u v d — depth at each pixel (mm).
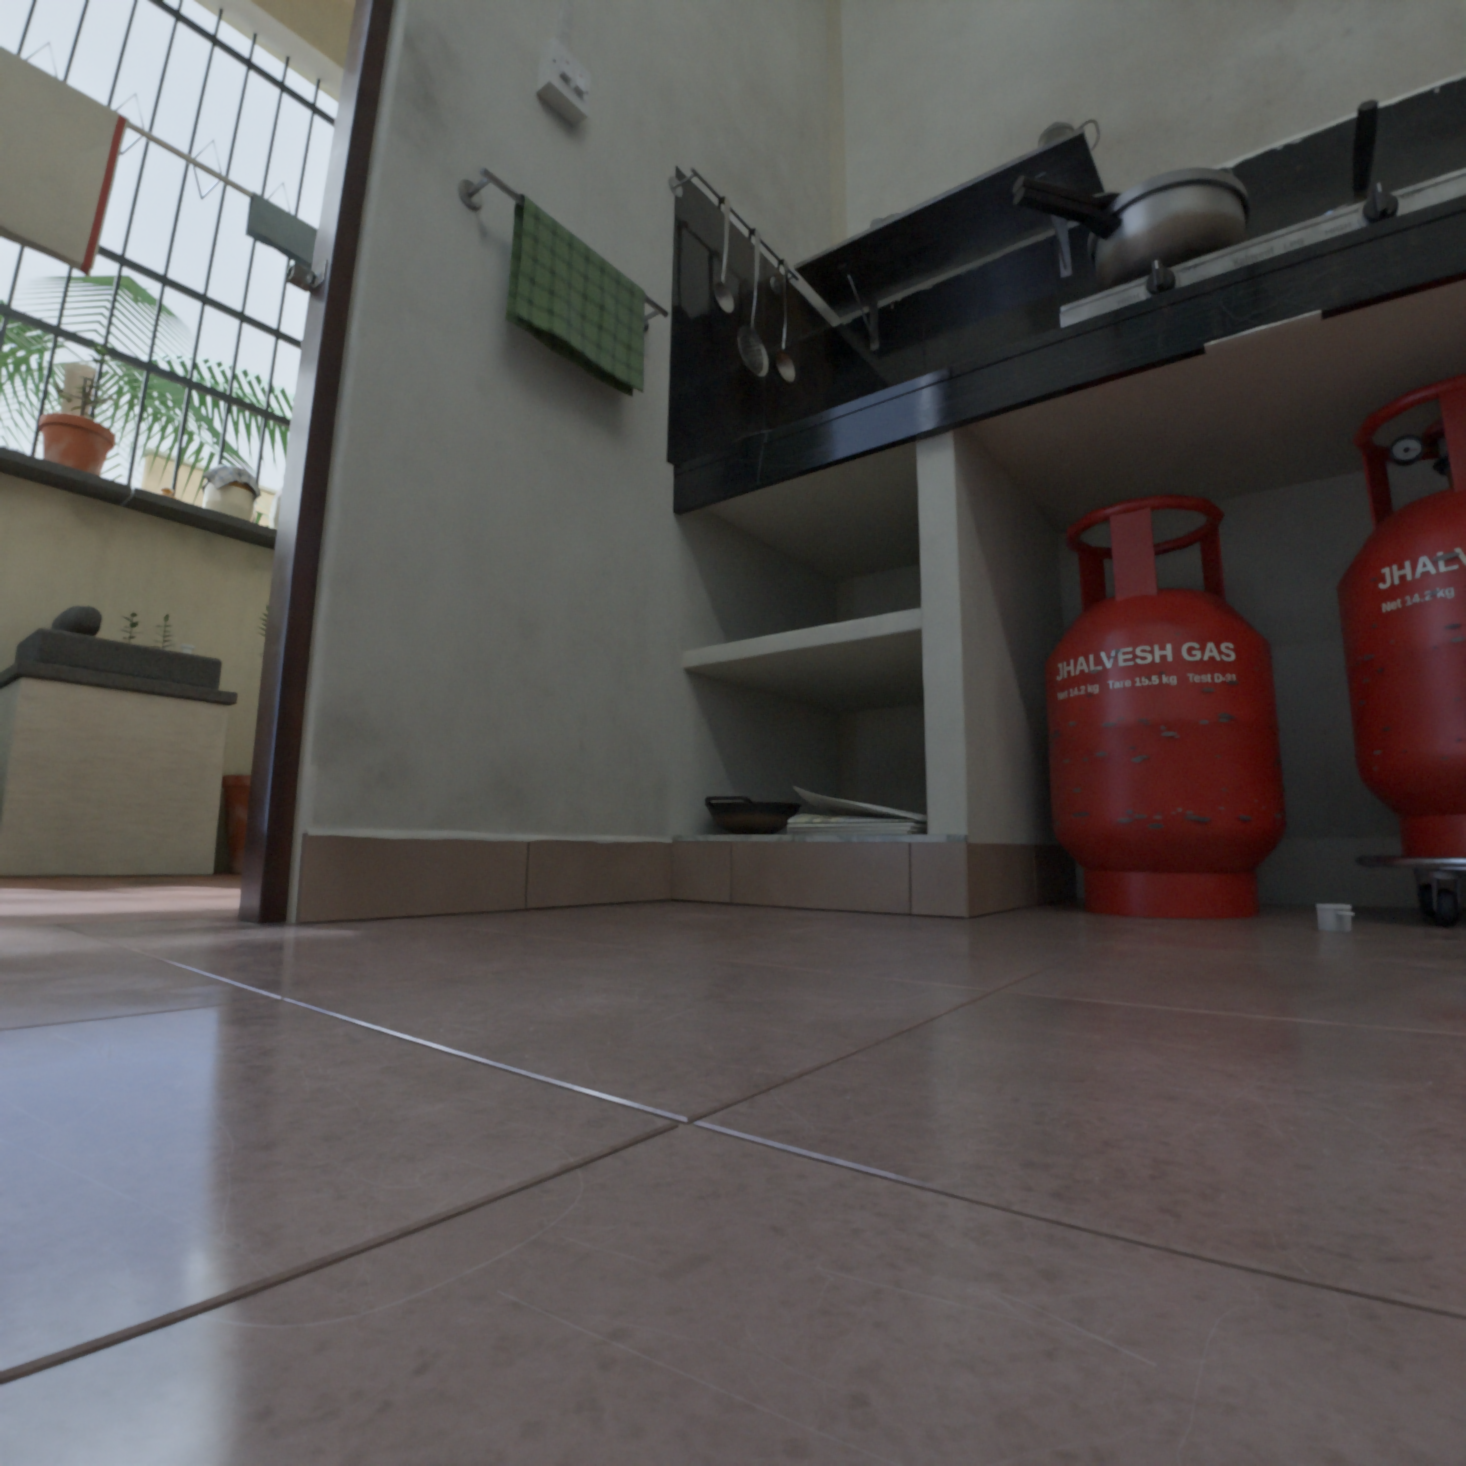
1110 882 1086
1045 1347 136
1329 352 972
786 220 1852
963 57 1859
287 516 914
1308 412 1113
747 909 1148
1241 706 1012
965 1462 109
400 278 1001
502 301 1136
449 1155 223
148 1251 161
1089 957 652
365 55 997
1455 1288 148
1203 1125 249
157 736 1758
